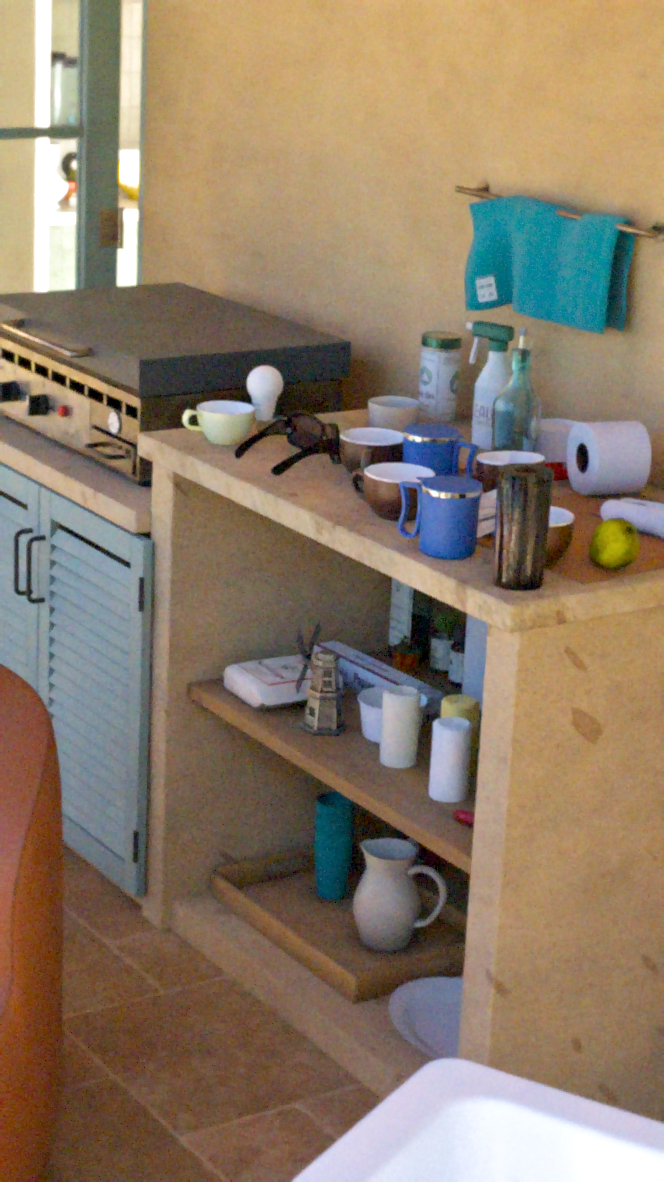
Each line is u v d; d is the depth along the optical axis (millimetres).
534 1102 1869
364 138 4244
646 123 3593
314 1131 3476
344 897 4098
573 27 3710
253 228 4610
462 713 3583
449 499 3204
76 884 4264
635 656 3221
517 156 3873
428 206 4104
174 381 3994
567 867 3264
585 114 3713
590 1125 1839
